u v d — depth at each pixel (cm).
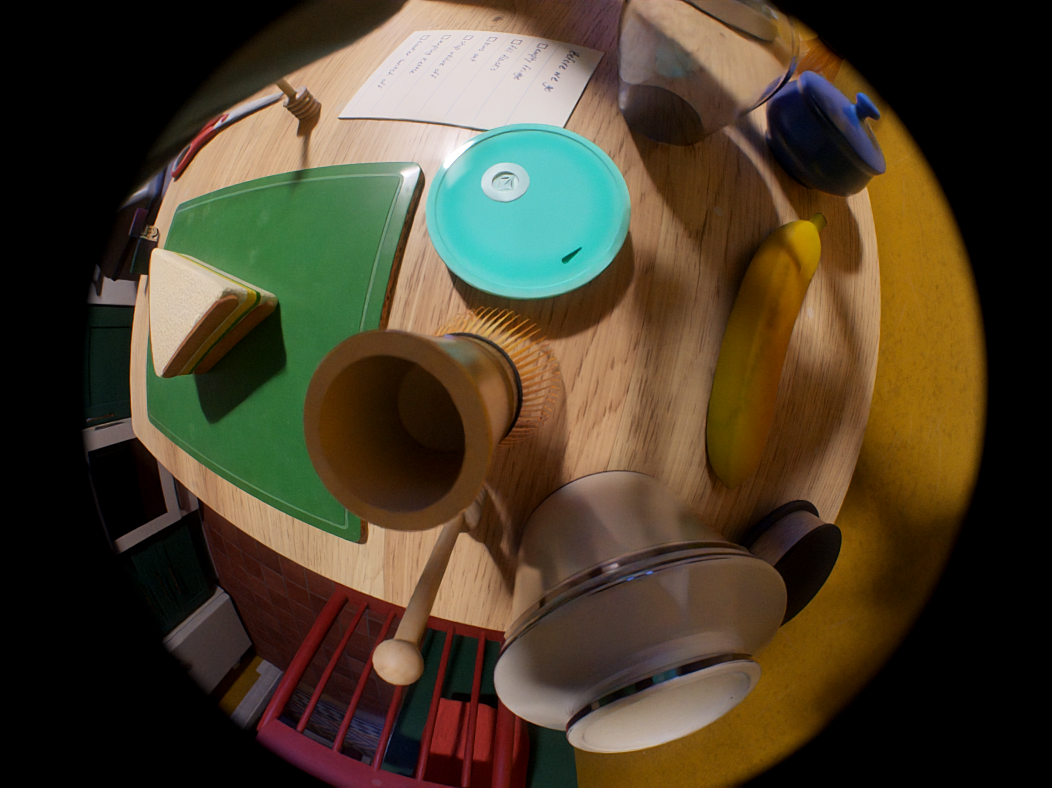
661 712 6.0
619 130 13.6
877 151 6.4
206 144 12.4
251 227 13.2
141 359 14.5
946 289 7.3
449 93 13.0
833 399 15.1
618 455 15.3
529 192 12.1
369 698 109.6
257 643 108.2
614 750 5.3
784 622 12.5
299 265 13.6
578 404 15.0
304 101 11.2
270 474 14.7
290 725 120.3
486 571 15.9
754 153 13.5
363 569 16.0
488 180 12.0
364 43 12.2
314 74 12.4
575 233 12.3
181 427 14.5
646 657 6.1
